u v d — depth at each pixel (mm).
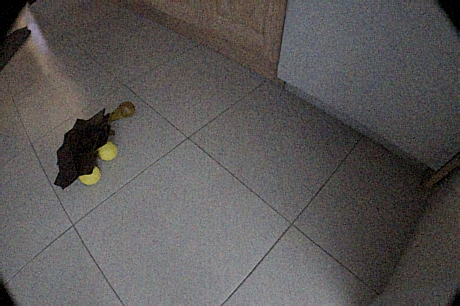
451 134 496
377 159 740
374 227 612
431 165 585
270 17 686
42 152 781
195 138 801
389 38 479
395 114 583
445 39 388
